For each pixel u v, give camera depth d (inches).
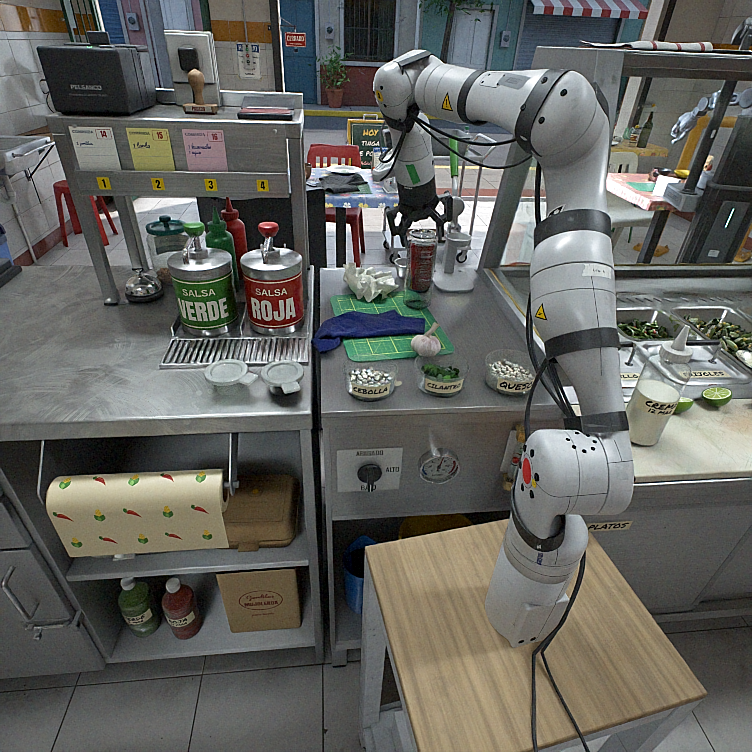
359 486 36.23
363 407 32.28
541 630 25.31
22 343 37.24
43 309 41.85
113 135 35.20
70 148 35.46
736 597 55.17
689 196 94.89
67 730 47.16
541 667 24.93
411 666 24.74
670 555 46.87
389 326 41.15
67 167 36.36
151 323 40.53
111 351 36.78
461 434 34.31
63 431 30.48
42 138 118.54
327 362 36.62
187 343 37.49
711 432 31.46
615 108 29.64
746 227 93.43
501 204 44.63
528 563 22.45
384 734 42.85
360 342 38.97
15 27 135.07
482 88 24.54
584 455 19.41
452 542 31.00
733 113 177.68
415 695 23.64
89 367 34.93
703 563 48.34
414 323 41.69
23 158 112.74
